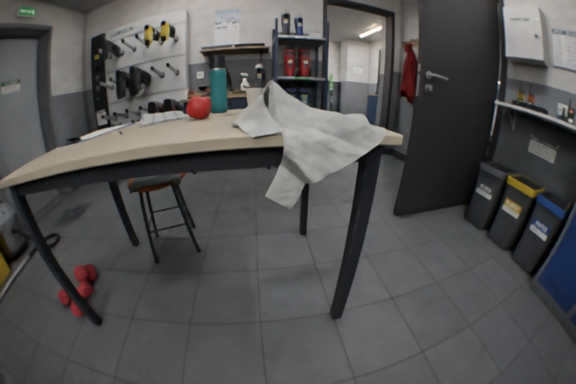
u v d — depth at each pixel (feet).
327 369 1.888
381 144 1.362
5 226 1.763
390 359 1.913
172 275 3.058
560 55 1.360
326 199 5.590
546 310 1.626
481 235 3.944
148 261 3.262
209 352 1.999
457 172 4.658
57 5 2.136
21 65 2.024
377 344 2.129
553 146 2.373
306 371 1.874
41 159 1.141
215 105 2.619
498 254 3.270
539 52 1.815
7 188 2.489
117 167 1.164
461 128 4.067
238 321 2.459
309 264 3.487
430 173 4.469
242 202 5.375
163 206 5.066
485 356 1.538
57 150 1.437
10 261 1.891
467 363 1.562
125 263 3.112
